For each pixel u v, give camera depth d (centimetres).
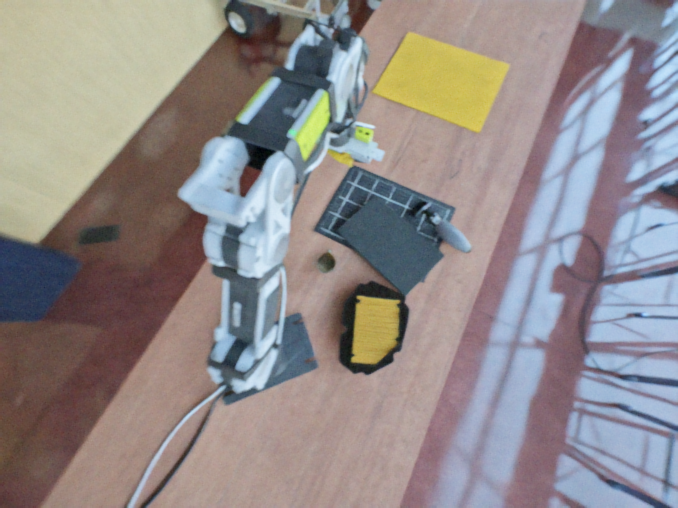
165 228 183.0
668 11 230.4
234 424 53.0
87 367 158.0
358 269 61.6
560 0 85.6
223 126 207.1
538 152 192.8
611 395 146.5
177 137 205.2
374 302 57.5
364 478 49.9
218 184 26.4
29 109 150.9
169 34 199.4
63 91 160.4
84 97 170.6
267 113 27.8
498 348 155.1
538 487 135.4
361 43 34.0
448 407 146.9
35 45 142.5
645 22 227.3
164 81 211.1
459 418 145.3
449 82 76.6
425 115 73.8
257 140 25.5
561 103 204.9
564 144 194.2
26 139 155.1
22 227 171.1
